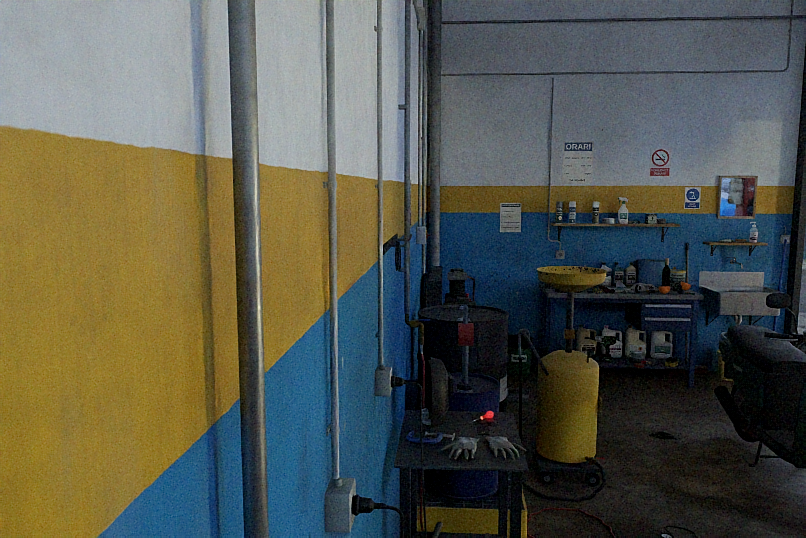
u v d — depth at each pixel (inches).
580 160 256.31
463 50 254.38
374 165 81.62
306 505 44.32
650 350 263.73
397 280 119.43
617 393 233.57
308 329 44.36
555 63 252.52
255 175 25.20
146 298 20.60
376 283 85.24
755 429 174.79
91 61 17.32
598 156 255.71
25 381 14.75
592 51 250.98
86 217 17.16
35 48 14.98
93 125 17.45
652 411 214.72
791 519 144.62
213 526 26.72
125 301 19.27
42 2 15.22
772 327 259.11
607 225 250.29
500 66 254.13
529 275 263.47
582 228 259.62
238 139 24.81
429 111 258.22
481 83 255.45
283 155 37.26
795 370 164.81
